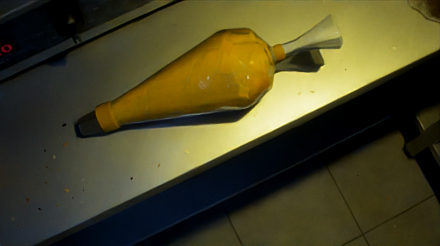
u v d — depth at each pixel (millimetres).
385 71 714
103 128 663
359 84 709
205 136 688
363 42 723
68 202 665
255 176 1385
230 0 733
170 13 727
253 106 699
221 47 623
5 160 675
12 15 571
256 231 1550
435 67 1466
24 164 675
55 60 708
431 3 739
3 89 697
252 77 623
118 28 720
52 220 659
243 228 1552
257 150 1401
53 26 630
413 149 1533
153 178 674
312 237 1549
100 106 666
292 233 1551
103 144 683
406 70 742
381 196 1581
